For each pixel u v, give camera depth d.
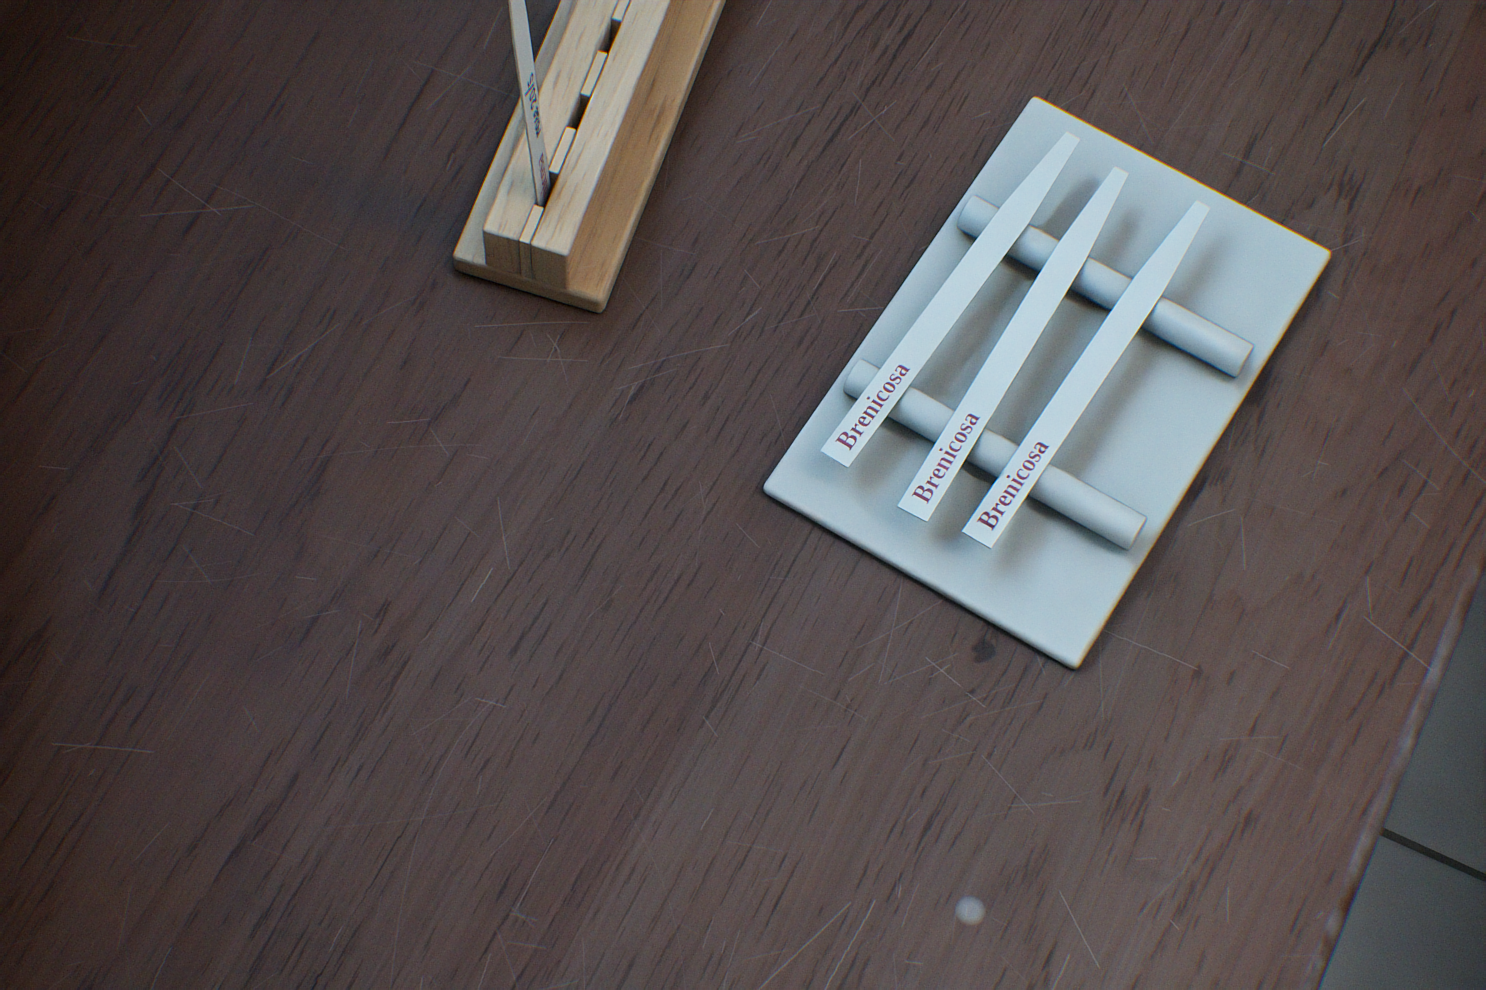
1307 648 0.839
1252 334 0.879
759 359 0.874
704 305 0.882
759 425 0.864
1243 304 0.884
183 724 0.815
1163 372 0.872
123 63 0.913
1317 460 0.866
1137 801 0.816
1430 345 0.886
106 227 0.886
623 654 0.830
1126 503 0.852
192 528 0.842
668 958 0.790
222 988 0.782
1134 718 0.827
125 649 0.824
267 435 0.856
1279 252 0.892
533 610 0.835
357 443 0.856
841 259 0.891
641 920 0.795
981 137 0.913
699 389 0.869
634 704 0.823
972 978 0.791
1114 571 0.842
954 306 0.865
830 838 0.807
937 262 0.886
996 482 0.839
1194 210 0.883
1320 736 0.827
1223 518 0.857
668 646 0.831
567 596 0.837
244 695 0.820
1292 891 0.806
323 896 0.794
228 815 0.803
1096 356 0.859
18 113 0.903
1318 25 0.937
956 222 0.893
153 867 0.796
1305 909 0.804
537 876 0.799
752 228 0.895
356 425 0.859
